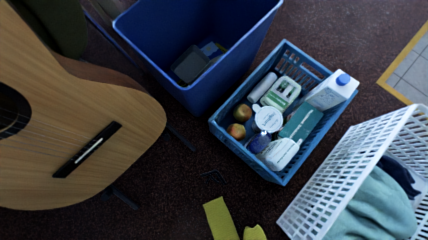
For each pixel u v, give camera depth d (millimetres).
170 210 608
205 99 553
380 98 692
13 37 189
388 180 493
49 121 269
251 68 726
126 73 726
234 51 434
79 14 371
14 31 187
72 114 287
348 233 477
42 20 328
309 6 792
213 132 613
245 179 629
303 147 525
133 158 485
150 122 441
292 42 751
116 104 336
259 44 567
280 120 547
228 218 594
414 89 699
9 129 238
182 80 711
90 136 339
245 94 673
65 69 247
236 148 534
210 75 428
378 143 456
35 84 228
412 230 460
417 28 761
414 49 739
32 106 241
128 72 727
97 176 425
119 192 577
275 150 468
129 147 443
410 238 583
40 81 230
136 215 606
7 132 229
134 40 503
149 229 596
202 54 692
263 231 591
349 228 462
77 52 412
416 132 661
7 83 208
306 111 544
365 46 744
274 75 656
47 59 221
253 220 599
